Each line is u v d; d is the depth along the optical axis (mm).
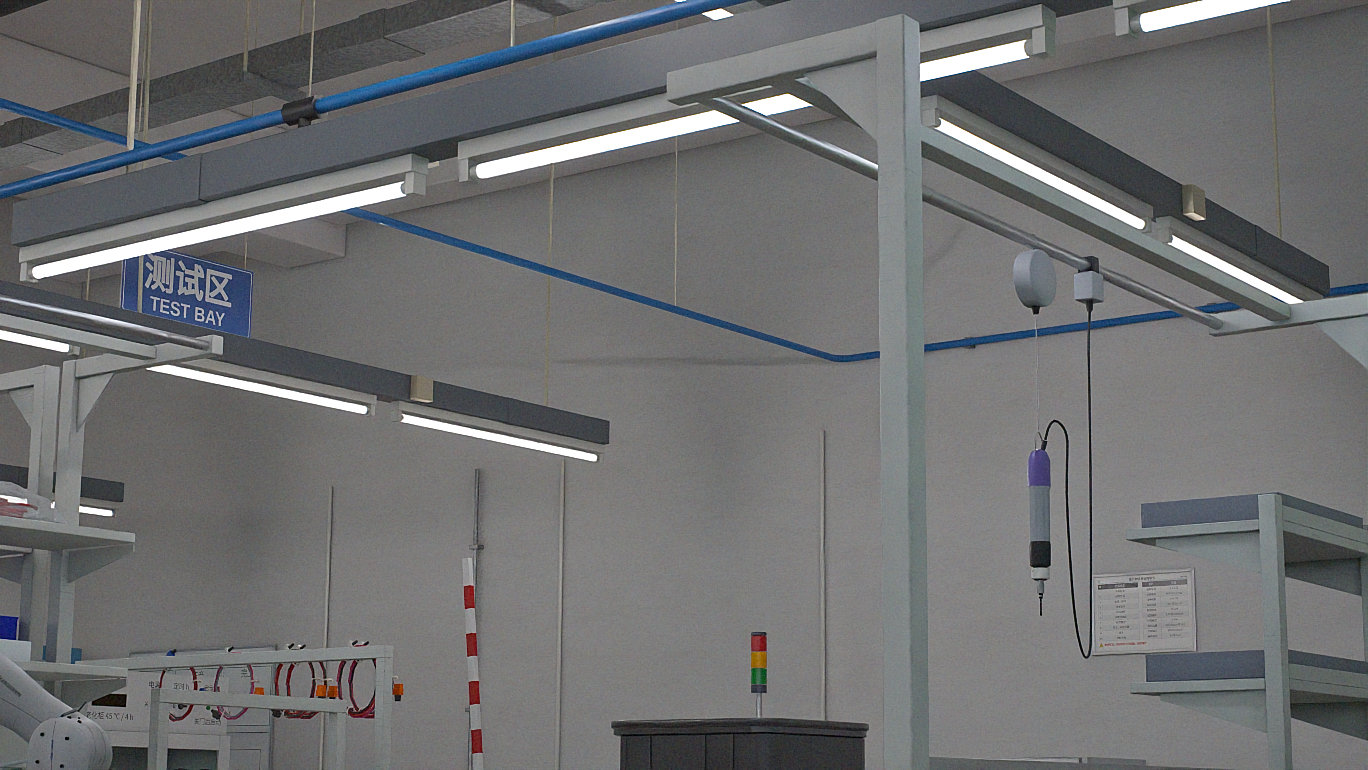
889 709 2489
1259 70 8613
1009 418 9057
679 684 9876
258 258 11710
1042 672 8781
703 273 10163
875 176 3203
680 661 9893
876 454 9427
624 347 10384
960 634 9038
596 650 10199
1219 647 8341
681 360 10162
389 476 11206
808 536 9575
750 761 5542
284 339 11861
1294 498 3637
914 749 2466
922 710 2489
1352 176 8309
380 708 5225
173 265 7683
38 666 4273
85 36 10045
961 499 9136
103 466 12646
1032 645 8828
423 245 11319
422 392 8236
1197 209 6408
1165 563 8531
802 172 9906
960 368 9239
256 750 11474
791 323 9812
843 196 9747
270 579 11630
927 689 2503
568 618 10333
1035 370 9018
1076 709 8665
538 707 10359
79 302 7030
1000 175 3214
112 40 10097
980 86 5461
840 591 9429
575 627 10298
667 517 10067
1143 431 8677
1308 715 3934
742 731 5555
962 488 9141
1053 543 8843
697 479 9996
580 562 10342
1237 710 3529
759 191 10039
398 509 11130
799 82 2796
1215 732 8296
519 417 8726
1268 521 3534
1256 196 8538
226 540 11893
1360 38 8375
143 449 12448
